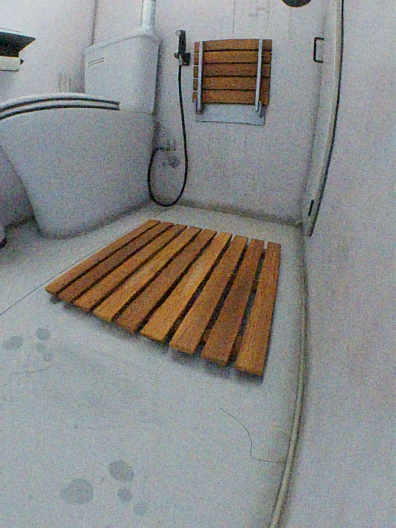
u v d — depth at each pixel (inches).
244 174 33.01
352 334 7.00
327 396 7.16
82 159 22.50
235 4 18.62
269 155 30.06
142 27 21.65
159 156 36.69
